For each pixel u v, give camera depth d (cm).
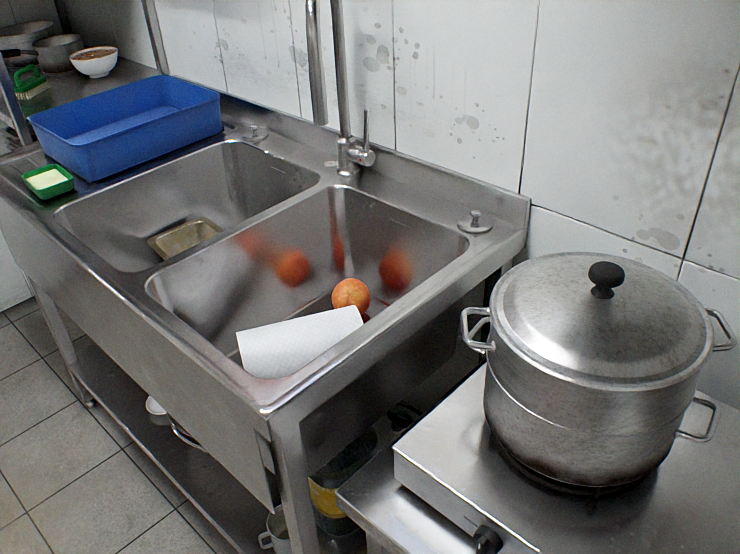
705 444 85.8
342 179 133.5
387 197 126.0
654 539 74.8
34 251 138.4
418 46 113.7
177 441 161.2
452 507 84.5
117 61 195.6
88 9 202.8
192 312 117.0
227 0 147.6
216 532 161.2
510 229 113.9
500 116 108.0
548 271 80.0
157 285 109.0
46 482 176.2
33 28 205.9
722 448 85.0
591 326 70.4
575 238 108.6
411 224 121.9
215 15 153.9
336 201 133.2
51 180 137.9
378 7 116.0
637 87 88.8
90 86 176.3
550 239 112.5
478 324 91.0
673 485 80.8
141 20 181.2
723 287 93.2
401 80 120.4
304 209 128.8
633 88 89.3
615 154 96.0
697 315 74.5
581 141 99.2
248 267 123.2
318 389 85.7
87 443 187.3
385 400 110.2
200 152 150.2
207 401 96.2
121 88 164.8
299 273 134.4
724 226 88.9
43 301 173.4
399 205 123.1
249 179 157.5
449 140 118.8
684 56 82.3
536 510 79.0
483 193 116.7
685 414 90.3
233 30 151.4
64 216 131.0
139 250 147.4
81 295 124.6
